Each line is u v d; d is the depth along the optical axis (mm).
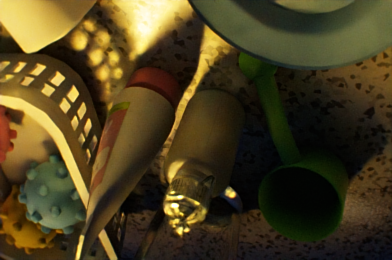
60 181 361
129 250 484
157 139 283
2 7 239
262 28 253
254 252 430
